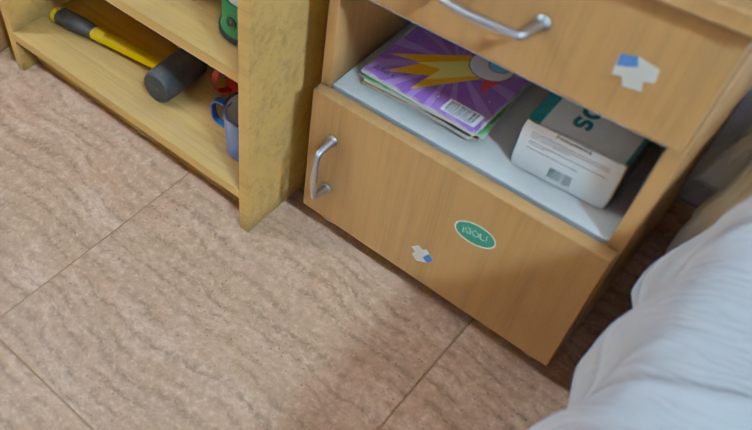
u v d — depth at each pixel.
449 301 1.148
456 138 0.958
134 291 1.156
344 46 0.989
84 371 1.073
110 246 1.207
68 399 1.048
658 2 0.650
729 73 0.646
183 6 1.096
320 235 1.223
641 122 0.723
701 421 0.560
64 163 1.316
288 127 1.136
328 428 1.024
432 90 0.977
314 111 1.043
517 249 0.931
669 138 0.714
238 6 0.910
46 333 1.111
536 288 0.949
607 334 0.744
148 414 1.034
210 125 1.250
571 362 1.088
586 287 0.892
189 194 1.275
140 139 1.353
